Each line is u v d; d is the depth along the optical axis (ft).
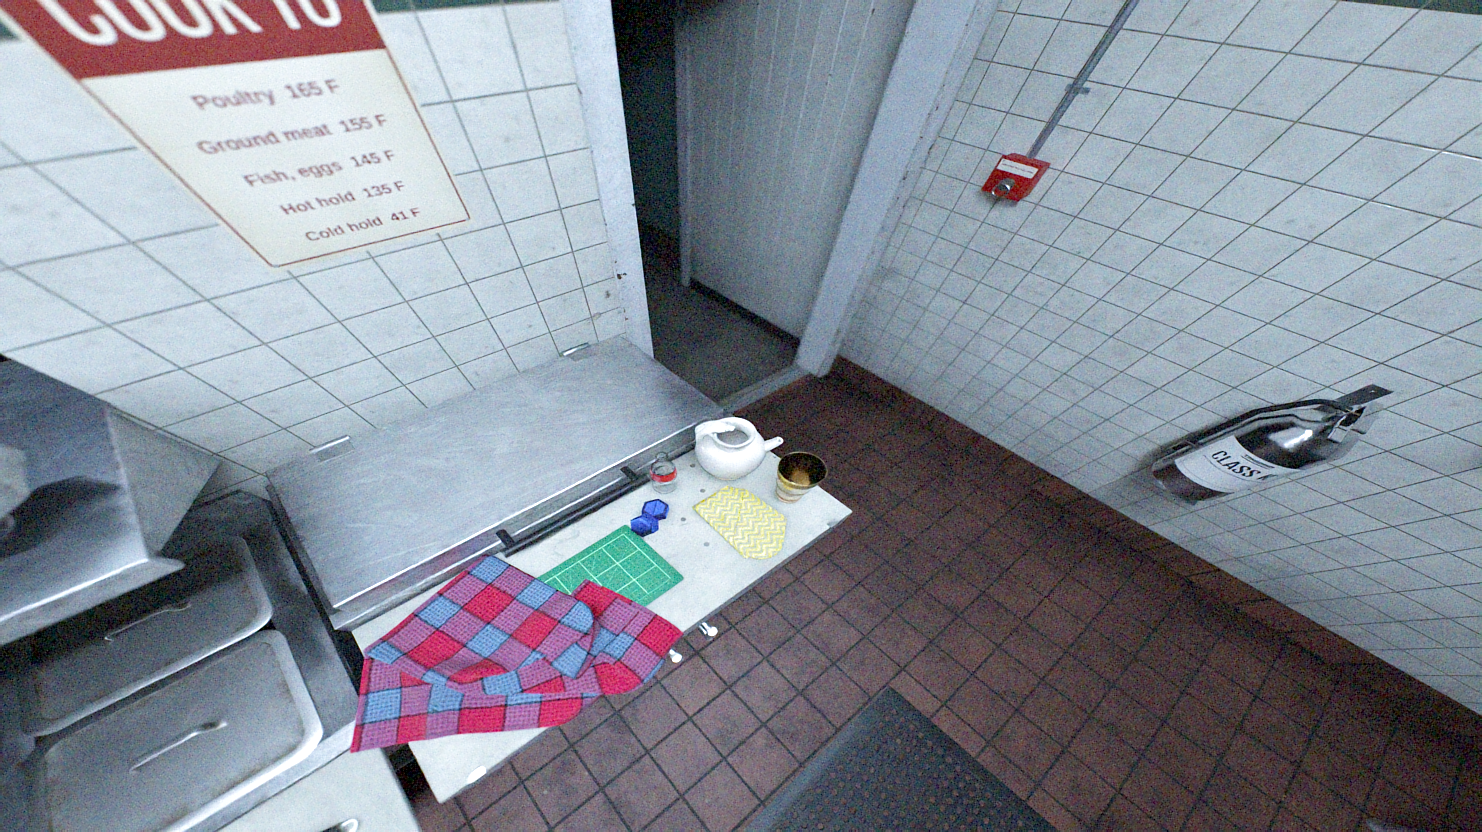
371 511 2.769
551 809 4.206
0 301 1.790
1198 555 5.481
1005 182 4.250
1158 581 5.741
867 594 5.555
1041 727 4.707
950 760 4.511
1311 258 3.366
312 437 3.074
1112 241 4.131
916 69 4.070
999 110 4.100
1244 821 4.262
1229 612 5.511
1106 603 5.550
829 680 4.942
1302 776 4.492
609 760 4.450
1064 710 4.810
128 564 1.734
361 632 2.639
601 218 3.063
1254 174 3.302
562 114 2.436
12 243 1.696
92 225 1.776
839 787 4.334
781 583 5.618
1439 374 3.291
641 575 2.885
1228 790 4.408
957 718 4.742
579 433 3.195
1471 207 2.787
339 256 2.338
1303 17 2.776
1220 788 4.417
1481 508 3.572
